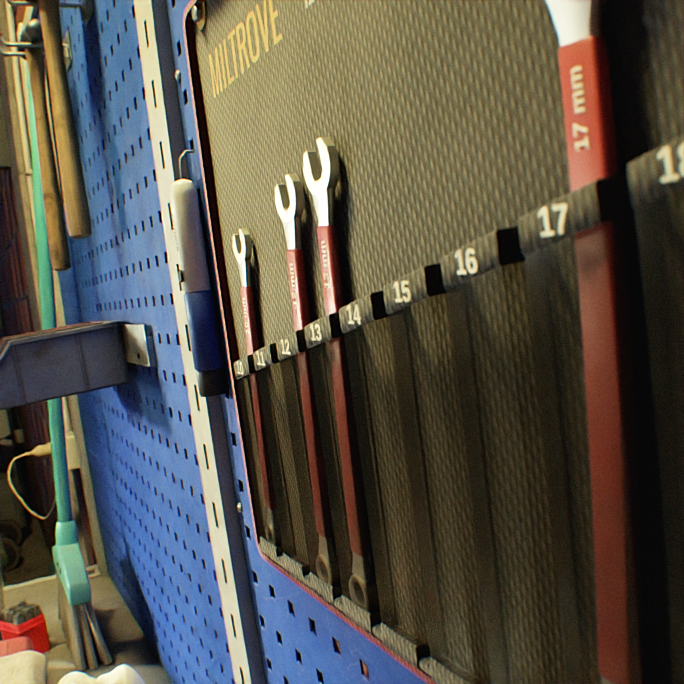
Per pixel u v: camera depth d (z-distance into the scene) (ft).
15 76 6.716
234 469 2.063
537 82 0.807
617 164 0.731
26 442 16.682
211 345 1.960
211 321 1.961
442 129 0.975
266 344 1.660
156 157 2.141
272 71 1.417
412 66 1.009
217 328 1.983
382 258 1.160
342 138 1.216
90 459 4.958
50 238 3.456
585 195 0.715
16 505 16.169
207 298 1.955
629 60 0.694
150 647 3.996
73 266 4.285
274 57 1.399
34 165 4.002
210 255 1.960
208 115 1.780
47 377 2.938
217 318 1.988
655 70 0.670
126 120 2.587
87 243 3.707
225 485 2.083
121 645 4.049
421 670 1.210
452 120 0.953
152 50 2.024
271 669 2.147
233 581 2.101
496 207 0.902
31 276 7.894
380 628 1.295
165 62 1.993
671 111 0.662
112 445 3.979
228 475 2.086
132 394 3.230
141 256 2.675
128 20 2.377
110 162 2.928
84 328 2.988
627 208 0.707
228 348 1.836
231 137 1.659
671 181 0.622
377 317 1.133
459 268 0.915
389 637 1.247
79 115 3.416
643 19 0.670
